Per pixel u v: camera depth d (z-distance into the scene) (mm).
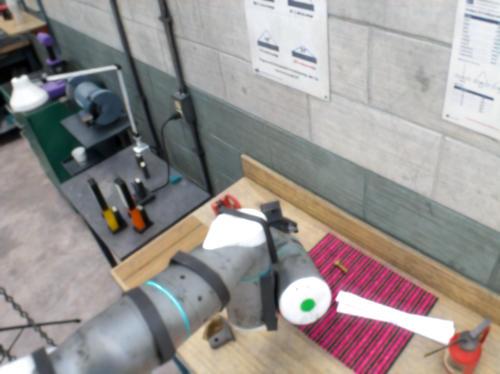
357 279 1142
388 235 1160
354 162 1107
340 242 1257
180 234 1297
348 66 948
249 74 1228
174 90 1642
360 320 1035
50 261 2290
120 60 1908
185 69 1490
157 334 473
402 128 931
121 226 1442
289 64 1077
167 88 1680
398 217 1092
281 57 1084
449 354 879
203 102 1517
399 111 912
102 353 427
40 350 420
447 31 739
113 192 1623
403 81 864
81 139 1865
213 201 1427
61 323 1848
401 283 1125
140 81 1853
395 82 880
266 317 691
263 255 675
